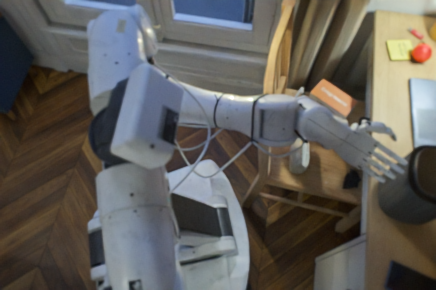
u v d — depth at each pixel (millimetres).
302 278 1636
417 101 1116
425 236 971
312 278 1635
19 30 1853
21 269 1669
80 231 1732
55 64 2036
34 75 2075
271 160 1370
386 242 967
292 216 1745
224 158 1867
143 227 472
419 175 830
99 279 1277
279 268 1654
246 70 1788
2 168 1863
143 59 610
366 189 1117
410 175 841
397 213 938
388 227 982
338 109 1209
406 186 847
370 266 944
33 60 2068
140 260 458
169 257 481
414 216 913
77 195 1802
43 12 1714
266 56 1685
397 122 1104
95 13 1670
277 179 1340
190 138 1913
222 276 1286
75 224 1746
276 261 1666
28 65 1936
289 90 1490
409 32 1236
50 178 1838
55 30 1764
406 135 1087
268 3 1418
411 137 1084
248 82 1878
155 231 477
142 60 598
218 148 1889
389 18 1260
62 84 2056
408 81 1160
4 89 1784
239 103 806
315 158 1371
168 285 472
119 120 471
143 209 482
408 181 837
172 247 495
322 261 1485
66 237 1722
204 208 1199
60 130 1943
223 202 1333
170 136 479
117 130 464
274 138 774
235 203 1445
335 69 1435
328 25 1254
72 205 1782
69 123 1959
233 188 1804
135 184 491
